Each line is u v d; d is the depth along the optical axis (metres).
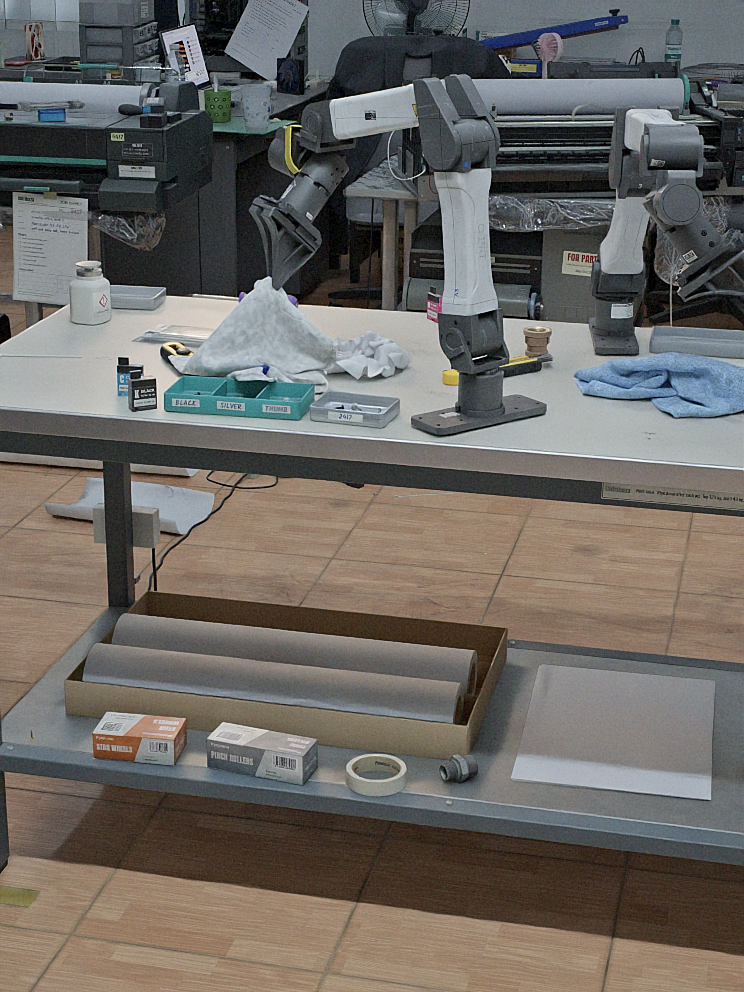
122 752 2.770
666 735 2.871
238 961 2.656
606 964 2.660
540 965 2.655
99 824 3.026
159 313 3.083
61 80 5.303
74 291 2.987
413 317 3.078
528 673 3.093
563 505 4.550
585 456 2.377
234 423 2.490
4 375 2.705
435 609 3.910
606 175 4.503
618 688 3.032
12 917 2.758
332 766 2.768
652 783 2.721
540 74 6.891
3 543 4.253
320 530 4.360
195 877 2.873
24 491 4.601
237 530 4.353
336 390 2.651
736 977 2.633
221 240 5.638
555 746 2.831
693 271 2.400
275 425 2.484
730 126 4.574
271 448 2.475
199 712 2.865
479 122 2.417
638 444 2.423
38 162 4.812
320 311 3.111
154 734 2.765
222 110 5.612
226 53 6.721
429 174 4.763
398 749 2.805
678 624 3.849
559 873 2.897
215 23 6.693
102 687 2.891
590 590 4.022
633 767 2.769
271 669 2.871
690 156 2.380
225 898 2.816
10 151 4.815
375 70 6.243
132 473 4.745
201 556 4.189
